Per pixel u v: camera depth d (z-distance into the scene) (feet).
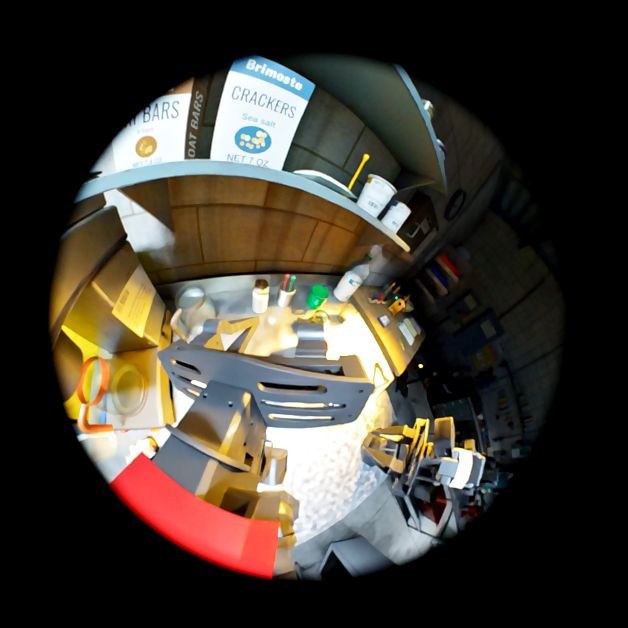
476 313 3.700
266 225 1.117
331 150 0.592
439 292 3.581
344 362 0.214
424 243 2.441
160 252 0.667
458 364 4.680
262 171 0.319
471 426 2.697
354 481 0.855
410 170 0.677
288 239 1.383
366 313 2.438
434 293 3.656
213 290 1.394
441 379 3.048
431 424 4.203
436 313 6.090
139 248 0.470
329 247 1.733
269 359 0.216
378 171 0.821
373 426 1.500
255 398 0.176
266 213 1.002
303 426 0.208
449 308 5.012
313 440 0.910
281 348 1.403
